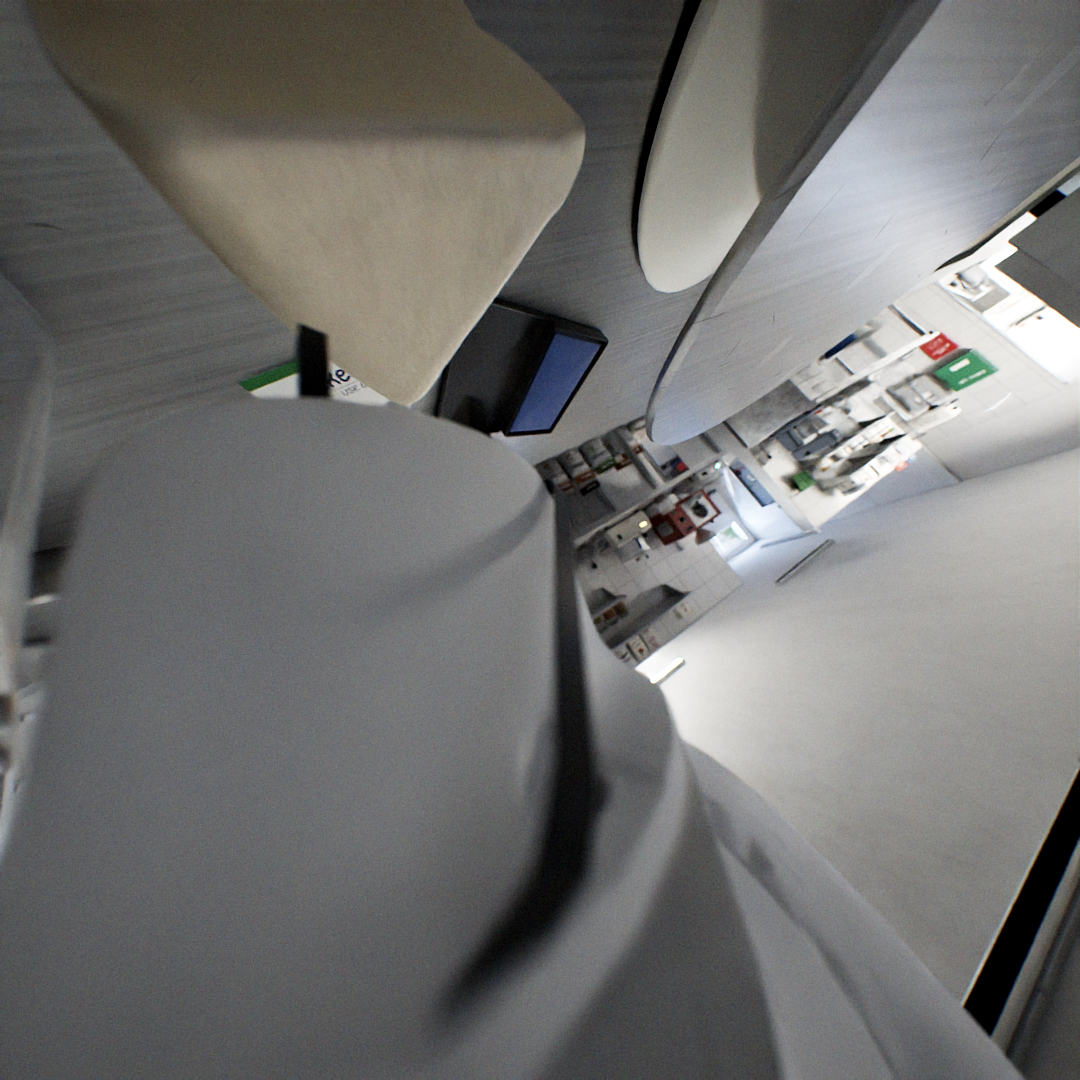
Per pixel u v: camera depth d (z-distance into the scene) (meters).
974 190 0.119
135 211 0.085
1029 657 1.520
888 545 3.366
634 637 1.960
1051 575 1.879
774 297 0.108
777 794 1.587
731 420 2.965
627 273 0.198
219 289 0.106
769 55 0.112
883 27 0.052
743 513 6.922
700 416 0.208
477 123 0.055
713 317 0.098
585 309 0.206
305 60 0.051
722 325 0.106
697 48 0.109
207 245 0.055
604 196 0.148
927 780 1.298
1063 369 4.687
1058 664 1.422
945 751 1.356
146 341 0.108
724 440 3.121
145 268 0.094
